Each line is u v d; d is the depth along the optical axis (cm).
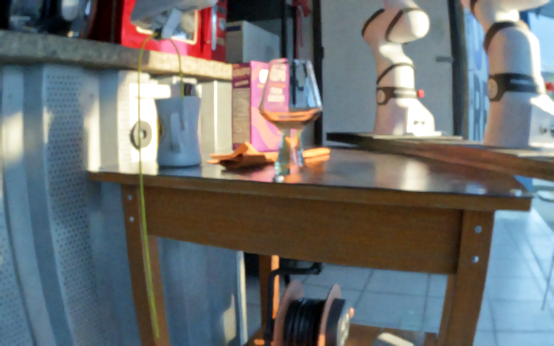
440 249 50.3
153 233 69.8
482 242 46.7
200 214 64.9
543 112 62.1
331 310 85.3
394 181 50.8
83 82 67.3
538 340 124.6
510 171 56.5
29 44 50.4
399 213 52.0
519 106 62.8
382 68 113.3
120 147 78.5
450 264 50.0
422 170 61.8
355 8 205.6
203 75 100.8
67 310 64.6
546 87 65.1
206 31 114.6
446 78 193.5
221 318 122.2
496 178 52.8
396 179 52.5
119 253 81.0
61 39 56.4
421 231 51.1
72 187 66.7
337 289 92.5
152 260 72.5
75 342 65.7
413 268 52.1
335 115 219.1
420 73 198.3
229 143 121.6
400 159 78.9
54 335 64.2
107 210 79.2
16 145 57.4
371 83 209.1
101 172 65.0
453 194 43.1
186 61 91.3
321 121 222.2
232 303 127.5
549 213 326.5
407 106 111.1
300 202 57.5
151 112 87.0
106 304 79.4
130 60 73.7
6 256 52.3
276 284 126.7
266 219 60.1
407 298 179.9
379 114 116.1
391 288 192.9
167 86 91.6
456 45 188.2
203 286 110.9
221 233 63.7
